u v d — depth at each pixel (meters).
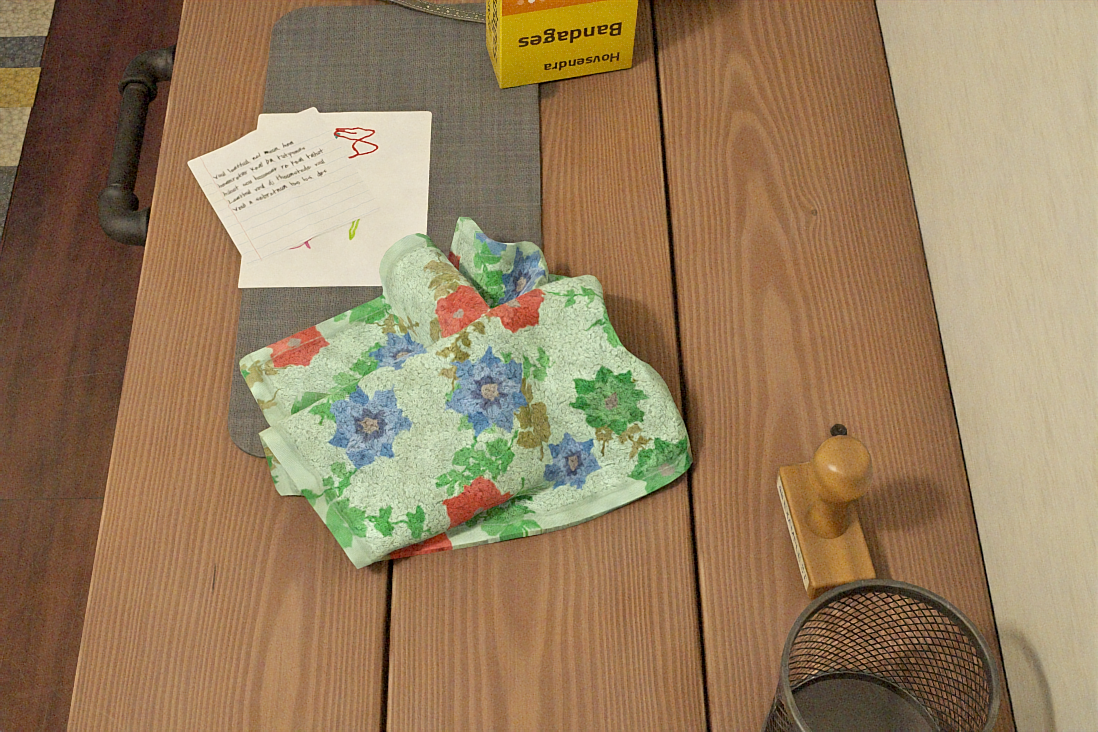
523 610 0.715
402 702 0.691
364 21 0.926
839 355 0.791
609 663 0.700
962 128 0.753
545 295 0.741
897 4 0.883
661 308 0.809
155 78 1.039
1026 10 0.650
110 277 1.857
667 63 0.907
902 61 0.874
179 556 0.731
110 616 0.715
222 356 0.795
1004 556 0.698
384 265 0.782
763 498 0.746
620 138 0.875
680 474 0.745
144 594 0.721
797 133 0.876
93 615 0.715
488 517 0.737
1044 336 0.636
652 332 0.801
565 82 0.900
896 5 0.886
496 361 0.723
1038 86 0.636
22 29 2.087
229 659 0.702
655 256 0.828
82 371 1.782
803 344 0.795
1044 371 0.637
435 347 0.719
